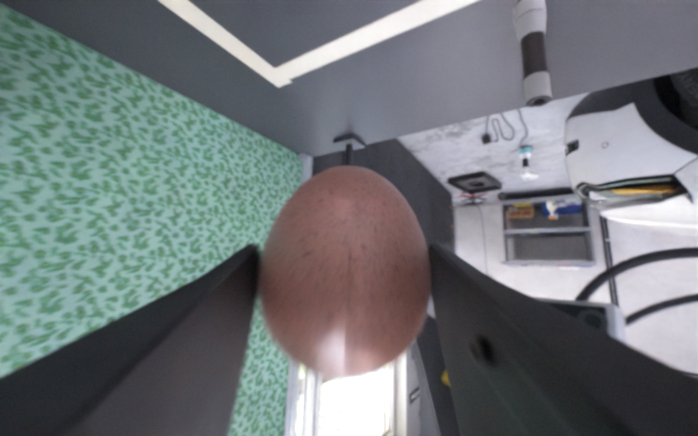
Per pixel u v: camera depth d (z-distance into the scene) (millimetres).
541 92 316
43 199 402
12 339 369
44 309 394
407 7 370
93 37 436
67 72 433
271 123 673
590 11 367
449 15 379
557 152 2600
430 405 153
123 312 467
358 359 82
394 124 658
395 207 80
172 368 55
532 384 51
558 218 3965
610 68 464
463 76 494
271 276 83
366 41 426
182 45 446
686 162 1011
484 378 67
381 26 399
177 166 555
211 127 620
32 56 404
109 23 410
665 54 432
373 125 666
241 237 659
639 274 3457
